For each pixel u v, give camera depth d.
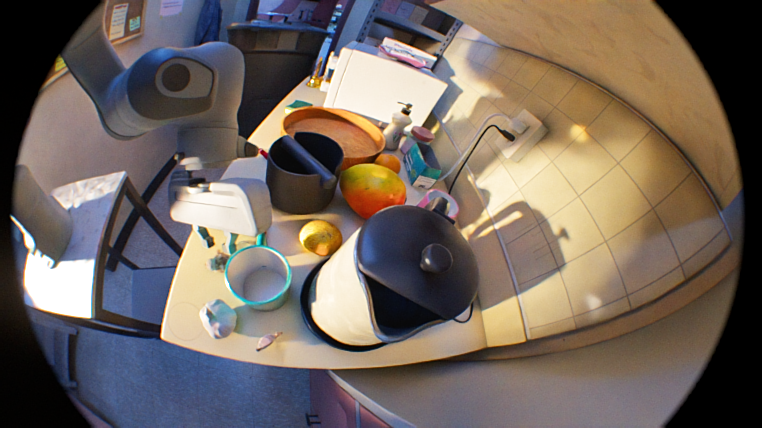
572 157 0.273
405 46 0.633
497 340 0.338
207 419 0.437
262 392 0.686
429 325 0.137
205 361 0.658
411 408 0.141
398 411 0.135
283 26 0.678
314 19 2.223
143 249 0.798
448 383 0.221
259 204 0.229
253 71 0.913
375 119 0.690
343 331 0.203
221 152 0.204
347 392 0.256
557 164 0.306
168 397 0.401
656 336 0.055
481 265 0.446
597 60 0.122
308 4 1.987
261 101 1.132
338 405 0.271
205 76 0.131
